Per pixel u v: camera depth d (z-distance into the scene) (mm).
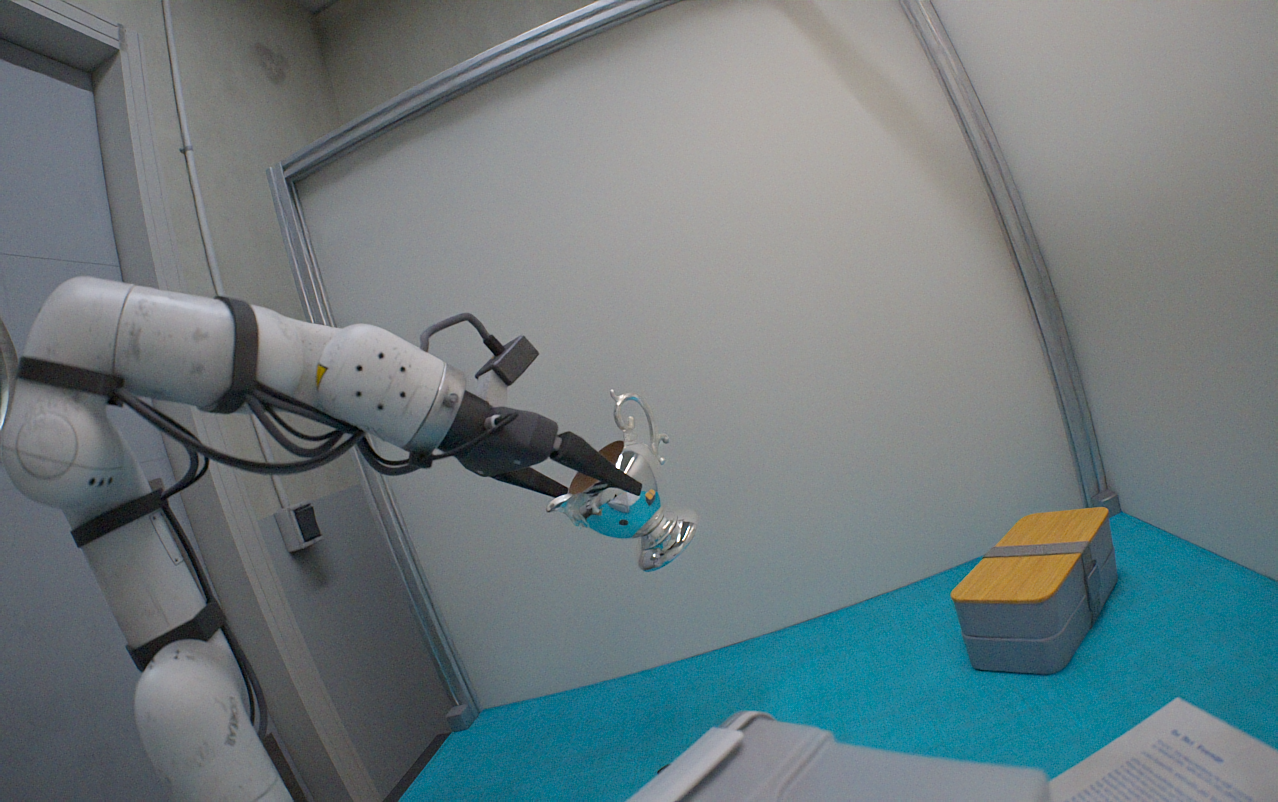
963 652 602
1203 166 396
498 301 881
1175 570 531
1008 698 494
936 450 806
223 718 373
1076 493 778
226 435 1014
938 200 789
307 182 917
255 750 387
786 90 811
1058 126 592
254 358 422
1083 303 679
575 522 594
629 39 837
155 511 484
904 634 695
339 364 466
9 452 330
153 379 401
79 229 886
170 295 416
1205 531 527
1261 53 302
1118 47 439
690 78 828
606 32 841
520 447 512
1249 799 269
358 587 1224
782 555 841
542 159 863
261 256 1271
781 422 834
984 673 549
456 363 894
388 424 488
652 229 846
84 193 910
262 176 1348
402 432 495
